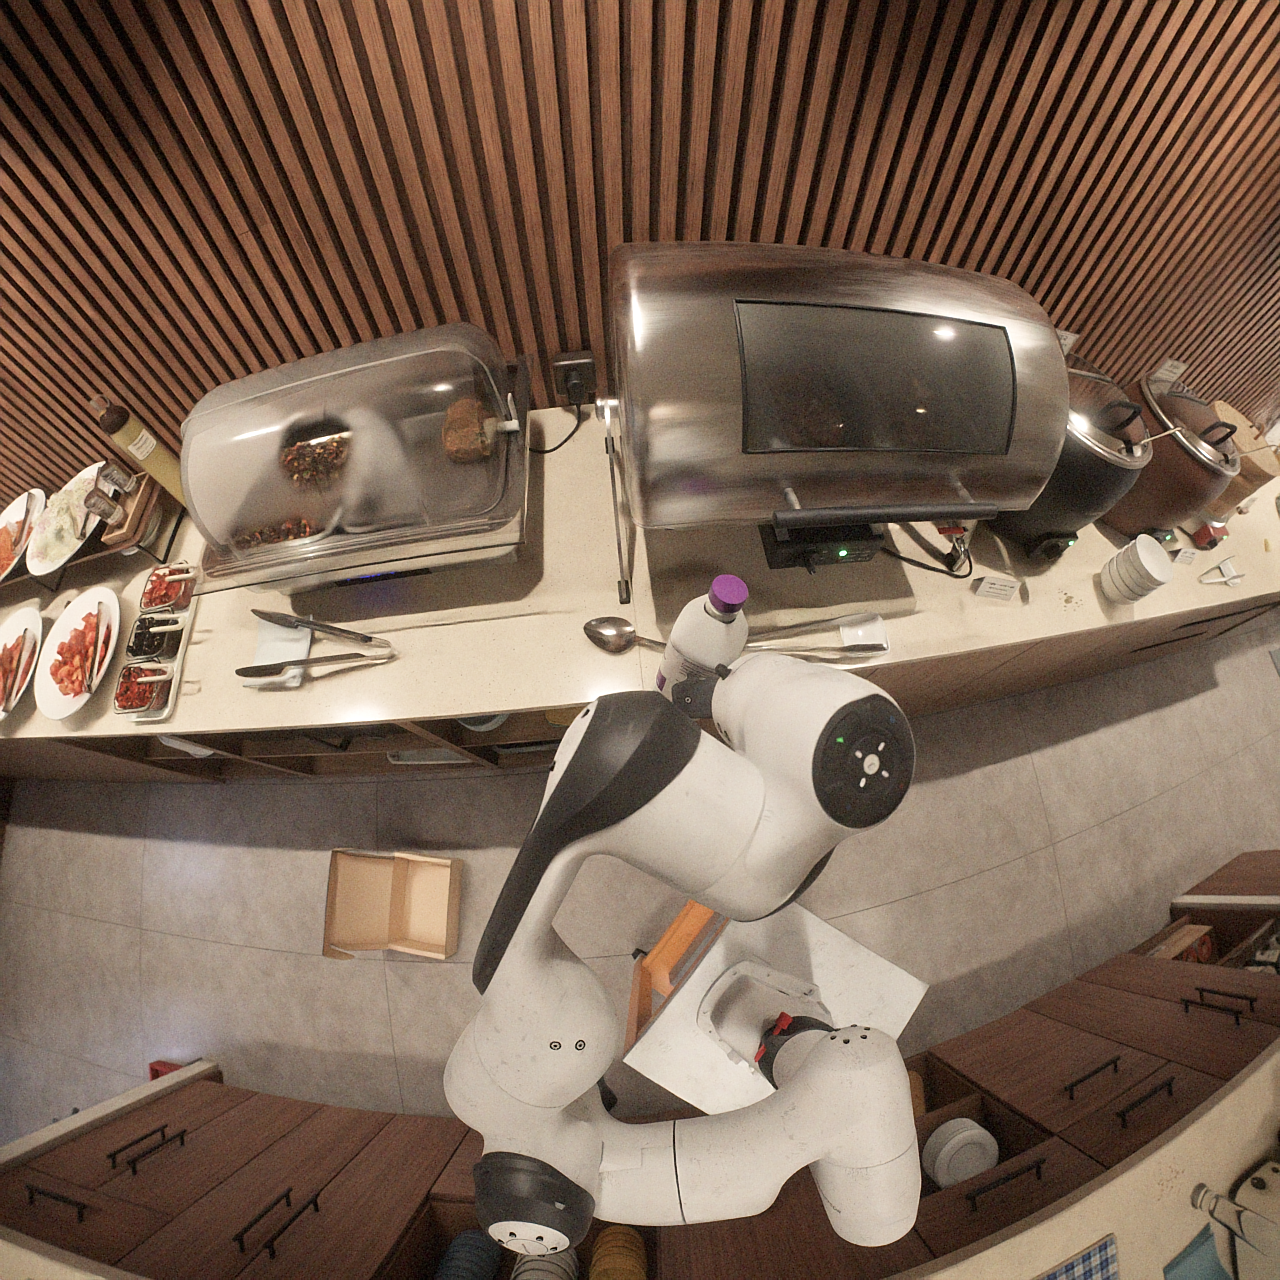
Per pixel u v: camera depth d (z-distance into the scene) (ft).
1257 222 1.622
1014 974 4.098
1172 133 1.333
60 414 1.951
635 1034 2.221
